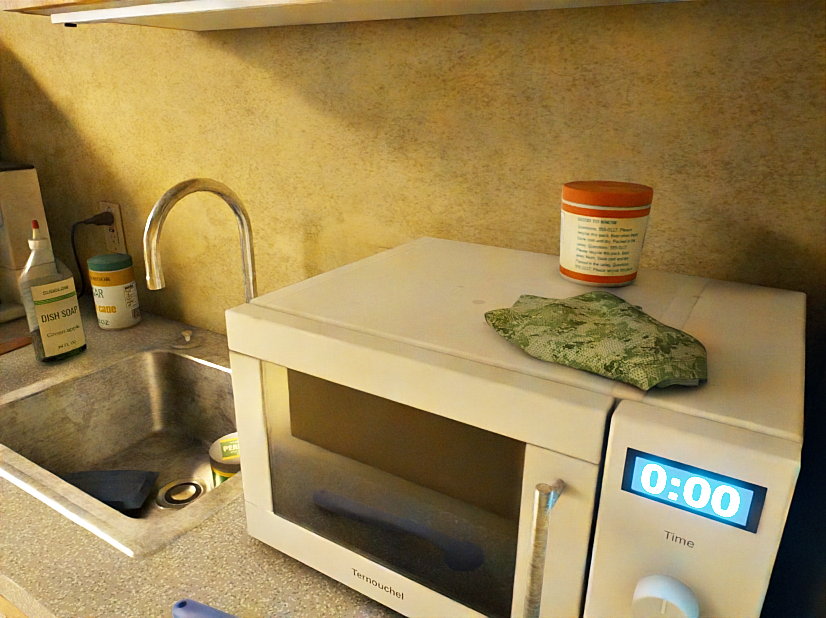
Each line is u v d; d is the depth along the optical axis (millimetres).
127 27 1175
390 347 512
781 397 429
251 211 1141
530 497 464
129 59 1199
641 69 722
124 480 1044
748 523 380
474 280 689
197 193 1207
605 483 427
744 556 388
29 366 1135
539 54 779
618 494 423
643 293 650
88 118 1325
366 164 971
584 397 431
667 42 699
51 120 1402
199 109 1135
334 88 961
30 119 1447
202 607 591
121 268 1275
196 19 902
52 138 1421
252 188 1122
